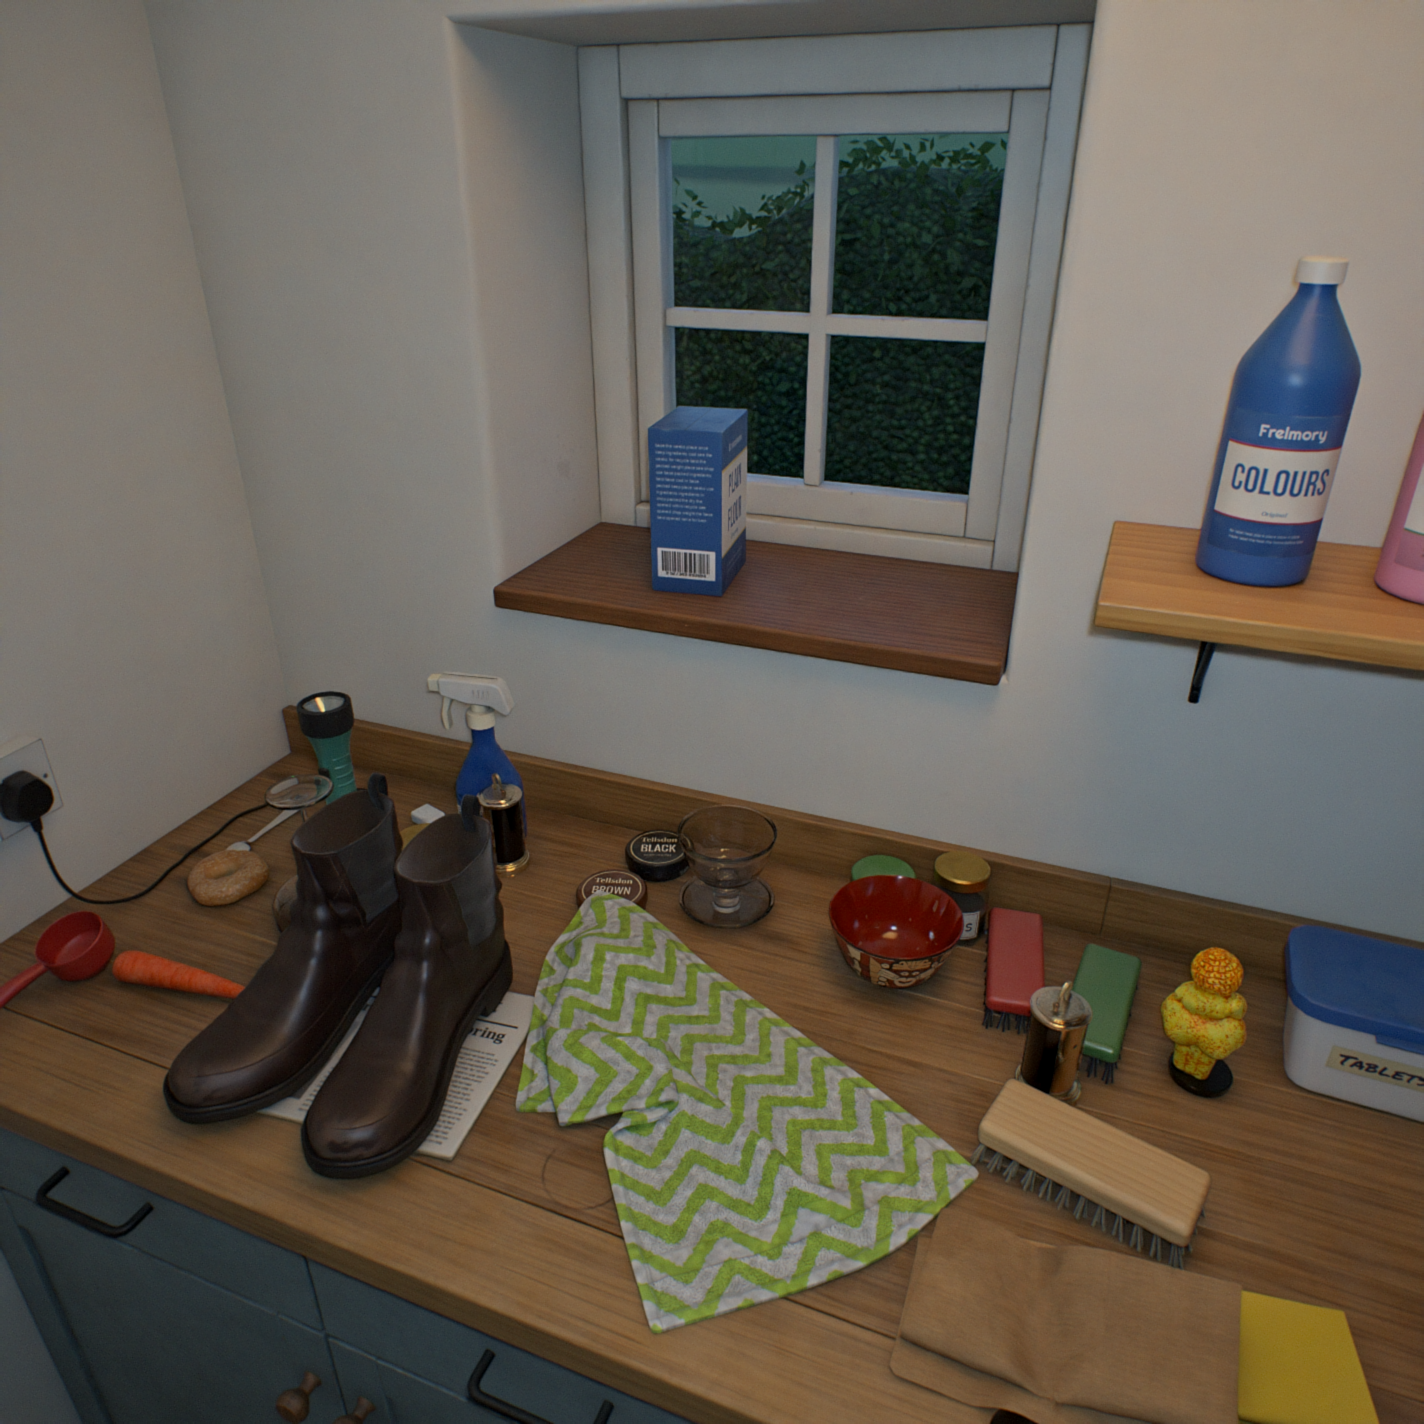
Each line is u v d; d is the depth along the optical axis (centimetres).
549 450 134.0
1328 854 104.9
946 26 108.0
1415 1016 89.8
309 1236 84.7
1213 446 93.3
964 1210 85.9
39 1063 100.4
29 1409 130.7
